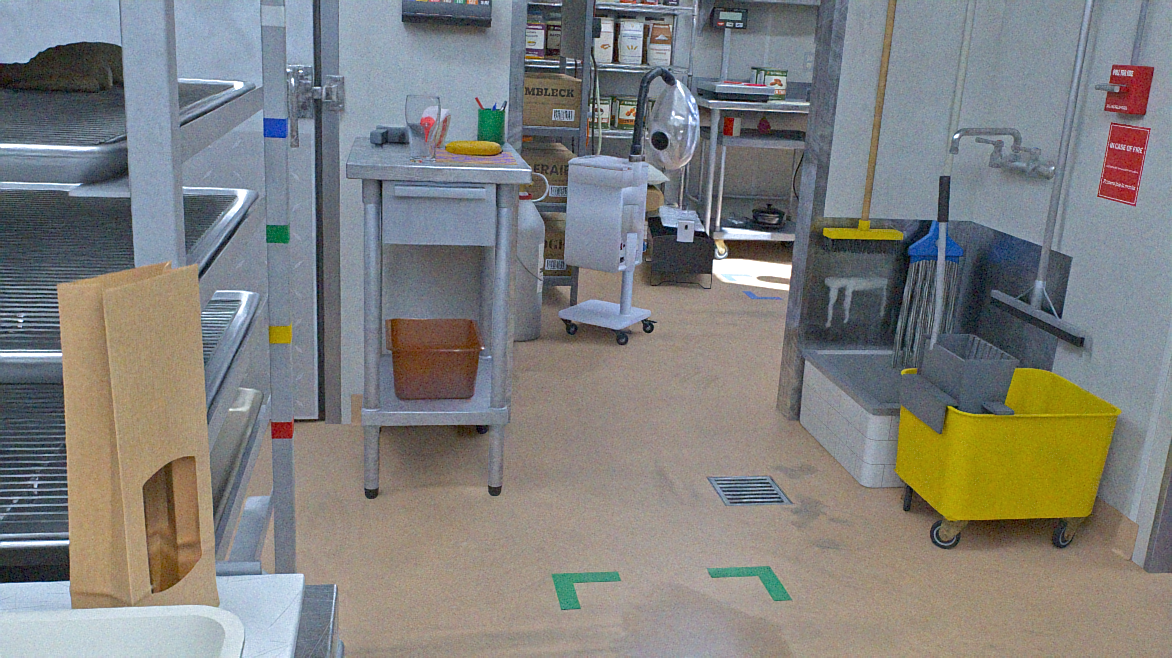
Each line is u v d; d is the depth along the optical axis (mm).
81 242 954
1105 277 2865
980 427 2607
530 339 4348
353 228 3190
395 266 3243
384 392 2920
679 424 3521
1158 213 2667
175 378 550
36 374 655
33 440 885
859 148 3397
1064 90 3047
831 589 2517
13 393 930
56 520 709
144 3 591
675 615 2365
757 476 3144
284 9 1210
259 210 1202
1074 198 2998
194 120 817
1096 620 2449
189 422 565
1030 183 3207
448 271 3276
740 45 6358
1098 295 2893
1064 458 2679
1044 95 3141
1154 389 2677
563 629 2284
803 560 2650
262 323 1237
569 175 4313
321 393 3434
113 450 526
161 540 611
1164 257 2645
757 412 3678
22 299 764
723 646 2256
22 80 972
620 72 6278
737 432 3481
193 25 2960
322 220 3285
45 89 962
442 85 3120
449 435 3312
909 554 2714
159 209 623
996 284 3379
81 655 518
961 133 3128
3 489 748
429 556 2560
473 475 3031
